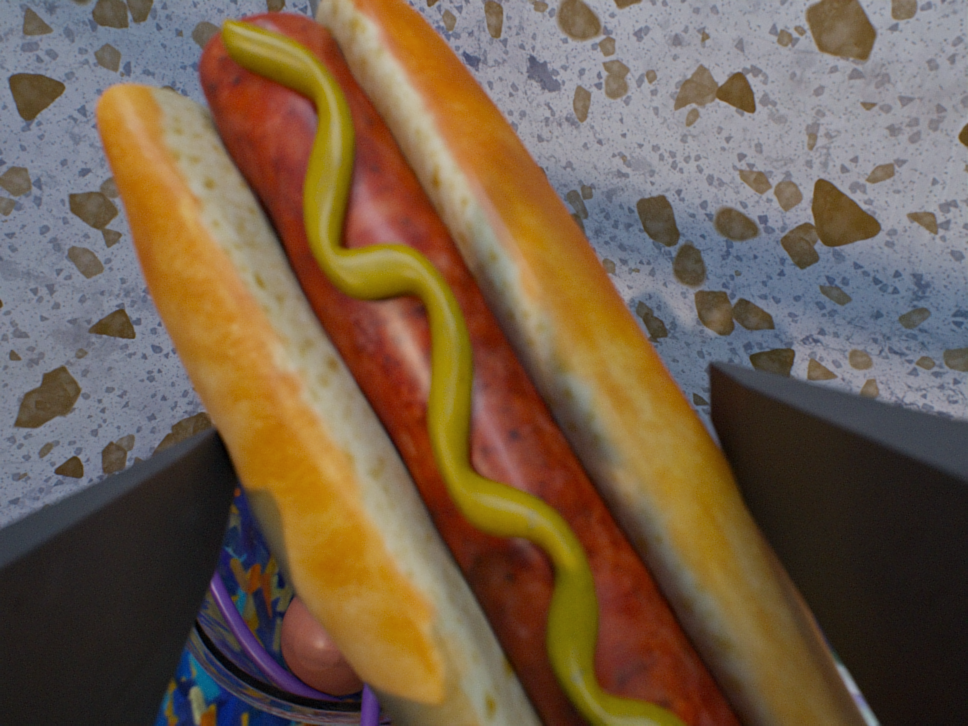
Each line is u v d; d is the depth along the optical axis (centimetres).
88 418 45.9
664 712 8.1
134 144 9.9
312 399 9.2
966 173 29.6
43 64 37.4
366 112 10.2
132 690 8.2
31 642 6.9
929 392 35.7
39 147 38.6
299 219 9.7
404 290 9.1
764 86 33.2
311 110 9.7
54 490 45.9
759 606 8.8
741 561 9.0
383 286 9.0
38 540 7.1
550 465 9.2
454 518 9.2
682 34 34.6
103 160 41.2
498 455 9.0
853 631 7.7
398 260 9.0
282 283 10.0
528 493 8.9
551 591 8.7
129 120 10.0
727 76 34.2
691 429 9.7
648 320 45.8
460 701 8.3
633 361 9.6
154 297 10.5
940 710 6.5
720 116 35.4
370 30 10.3
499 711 8.5
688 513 8.8
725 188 37.3
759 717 8.6
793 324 38.8
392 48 10.2
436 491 9.4
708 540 8.8
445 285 9.0
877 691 7.5
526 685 9.1
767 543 9.8
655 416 9.3
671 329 44.9
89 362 44.7
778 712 8.4
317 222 9.1
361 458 9.1
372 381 9.6
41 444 44.2
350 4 10.5
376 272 9.0
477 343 9.4
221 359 9.4
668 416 9.5
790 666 8.6
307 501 9.1
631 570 9.1
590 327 9.4
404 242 9.5
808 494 8.1
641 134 39.0
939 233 31.5
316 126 9.7
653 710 8.0
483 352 9.4
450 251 9.9
